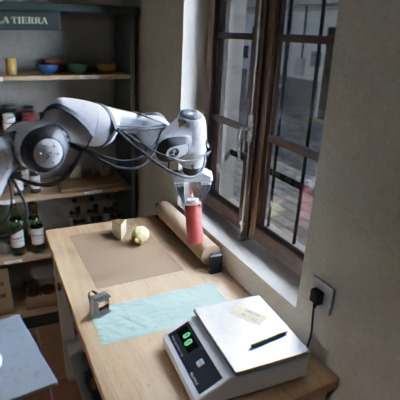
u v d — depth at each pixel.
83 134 1.035
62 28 2.320
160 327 1.301
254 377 1.032
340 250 1.079
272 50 1.380
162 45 1.964
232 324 1.167
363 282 1.020
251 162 1.552
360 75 0.947
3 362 1.089
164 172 2.139
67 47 2.368
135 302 1.418
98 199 2.775
